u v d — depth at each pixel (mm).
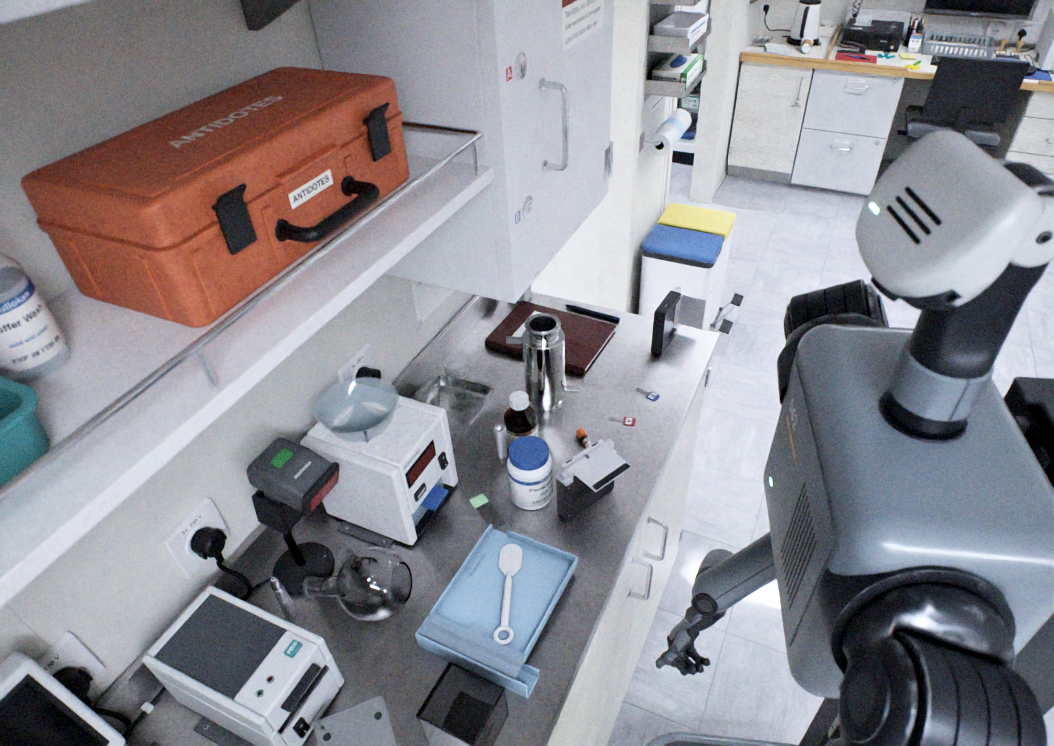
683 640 1232
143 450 502
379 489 993
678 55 2397
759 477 2358
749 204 3930
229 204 590
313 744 845
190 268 584
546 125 992
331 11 865
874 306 719
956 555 463
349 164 735
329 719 811
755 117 3898
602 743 1507
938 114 3390
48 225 605
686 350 1427
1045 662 614
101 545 795
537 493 1091
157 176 579
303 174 675
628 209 2471
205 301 608
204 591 878
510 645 918
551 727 861
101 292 645
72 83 636
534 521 1101
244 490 999
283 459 841
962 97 3299
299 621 976
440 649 912
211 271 606
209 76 769
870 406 565
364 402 1069
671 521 1631
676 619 1960
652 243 2621
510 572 999
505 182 921
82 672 775
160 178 575
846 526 497
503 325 1483
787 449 679
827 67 3559
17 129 603
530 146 961
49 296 668
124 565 833
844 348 624
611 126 2301
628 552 1072
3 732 637
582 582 1012
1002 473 505
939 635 443
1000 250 386
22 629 728
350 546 1074
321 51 909
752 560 1060
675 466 1431
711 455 2444
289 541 989
